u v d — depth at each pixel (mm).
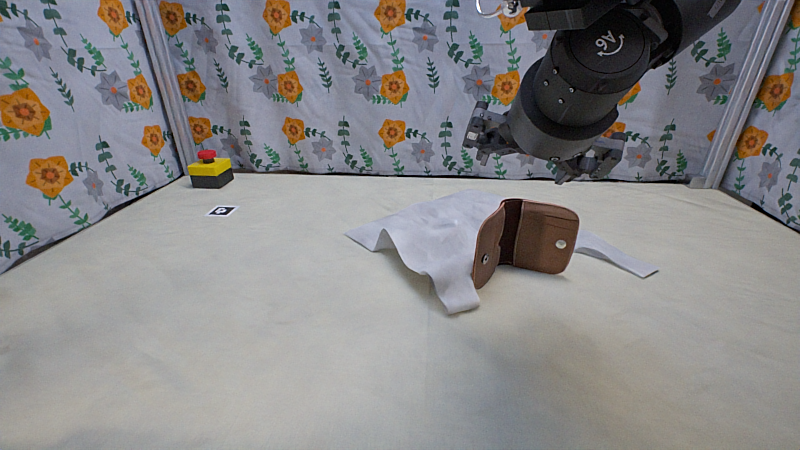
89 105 696
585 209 729
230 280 525
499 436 316
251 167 960
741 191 782
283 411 339
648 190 816
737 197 1120
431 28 782
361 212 727
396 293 495
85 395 357
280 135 930
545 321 443
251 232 656
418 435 317
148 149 827
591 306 467
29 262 573
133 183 801
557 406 341
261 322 446
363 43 791
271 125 919
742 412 334
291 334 428
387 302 478
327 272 541
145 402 349
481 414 335
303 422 329
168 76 828
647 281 513
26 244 598
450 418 331
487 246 471
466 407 341
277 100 886
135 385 366
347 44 799
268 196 806
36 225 608
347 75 830
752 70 708
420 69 819
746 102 736
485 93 815
